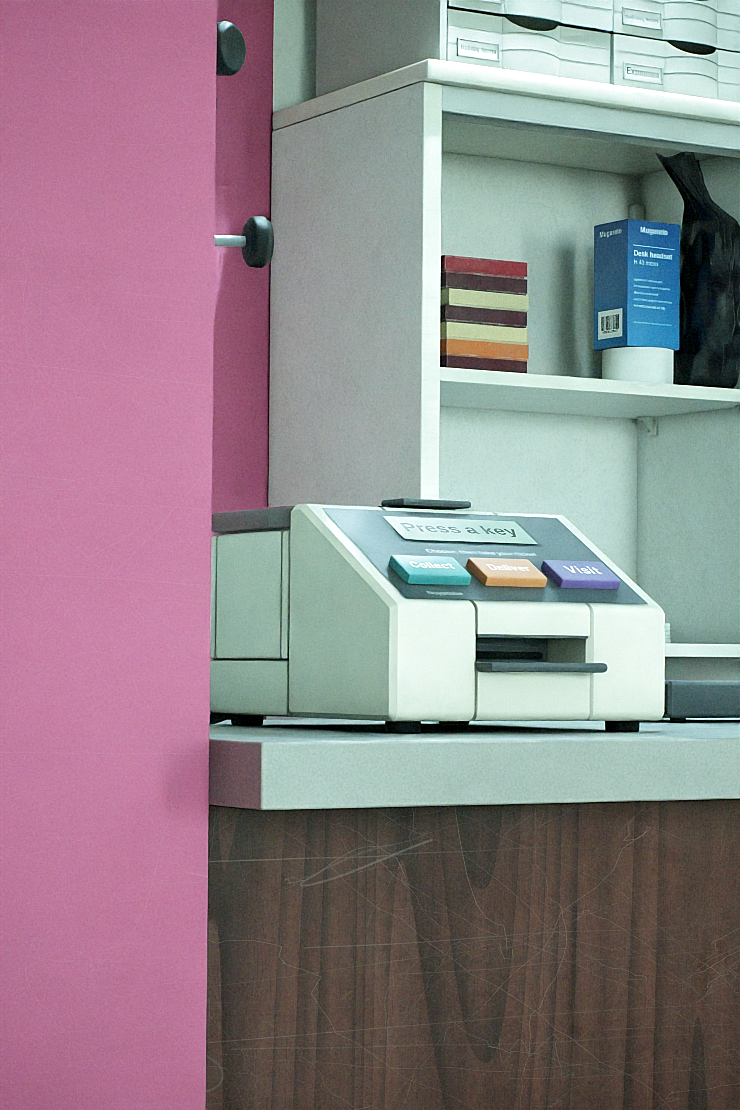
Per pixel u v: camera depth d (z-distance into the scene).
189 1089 1.232
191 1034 1.233
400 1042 1.290
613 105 3.855
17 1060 1.189
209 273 1.249
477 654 1.414
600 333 4.120
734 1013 1.393
